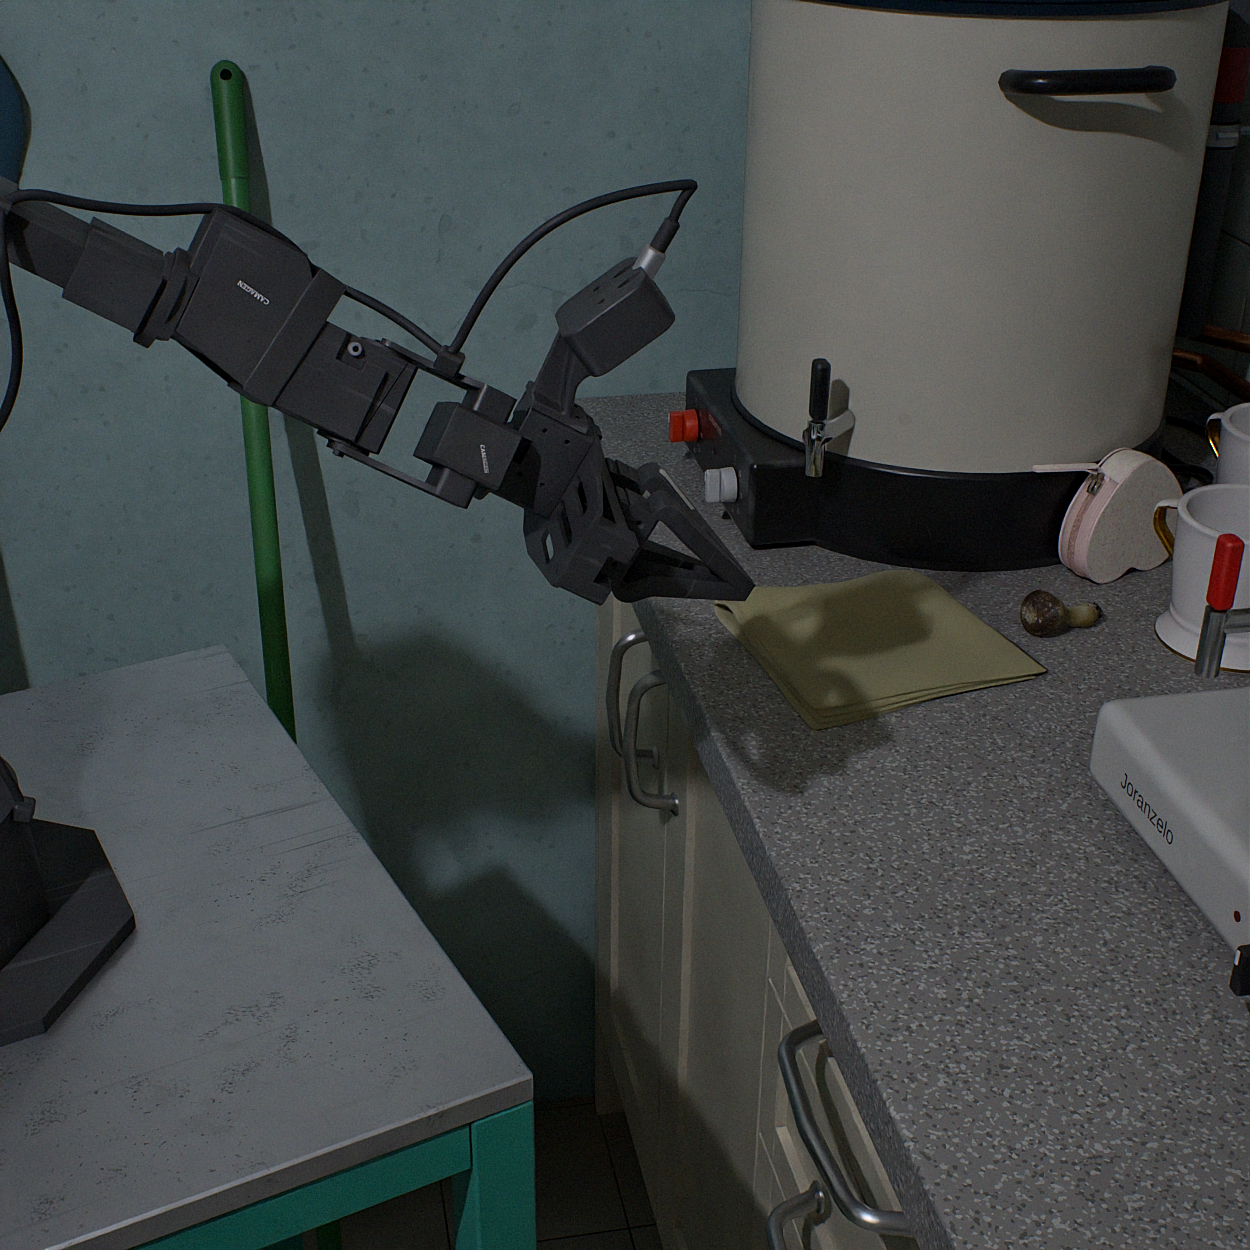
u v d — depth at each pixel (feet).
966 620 4.038
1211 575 2.674
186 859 3.078
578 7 4.942
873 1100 2.748
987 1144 2.604
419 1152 2.556
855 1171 3.344
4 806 2.747
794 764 3.547
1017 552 4.296
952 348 4.064
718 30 5.048
